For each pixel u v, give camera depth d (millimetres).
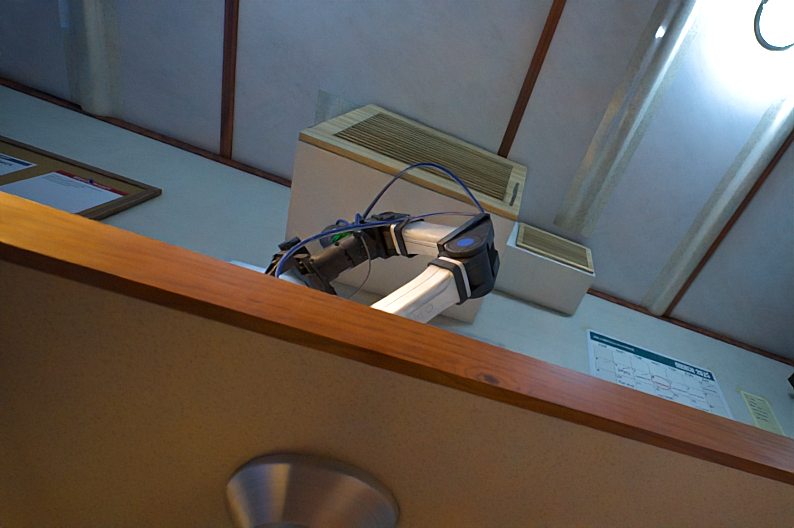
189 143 1421
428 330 293
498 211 1070
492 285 678
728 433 333
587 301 1640
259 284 266
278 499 304
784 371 1825
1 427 299
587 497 346
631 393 325
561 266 1405
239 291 255
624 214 1561
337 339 255
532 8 1229
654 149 1440
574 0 1220
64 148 1172
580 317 1523
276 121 1386
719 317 1806
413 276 1163
